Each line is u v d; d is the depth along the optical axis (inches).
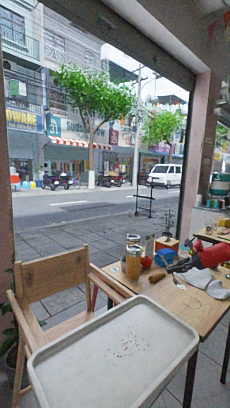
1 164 42.29
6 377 46.82
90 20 59.64
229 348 45.04
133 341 23.53
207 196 114.80
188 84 101.90
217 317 30.26
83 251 38.16
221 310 31.83
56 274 35.15
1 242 44.74
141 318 27.21
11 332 45.39
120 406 17.05
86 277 39.07
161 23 69.21
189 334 24.76
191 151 110.75
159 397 43.80
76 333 23.81
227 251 27.98
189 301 33.76
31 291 32.63
